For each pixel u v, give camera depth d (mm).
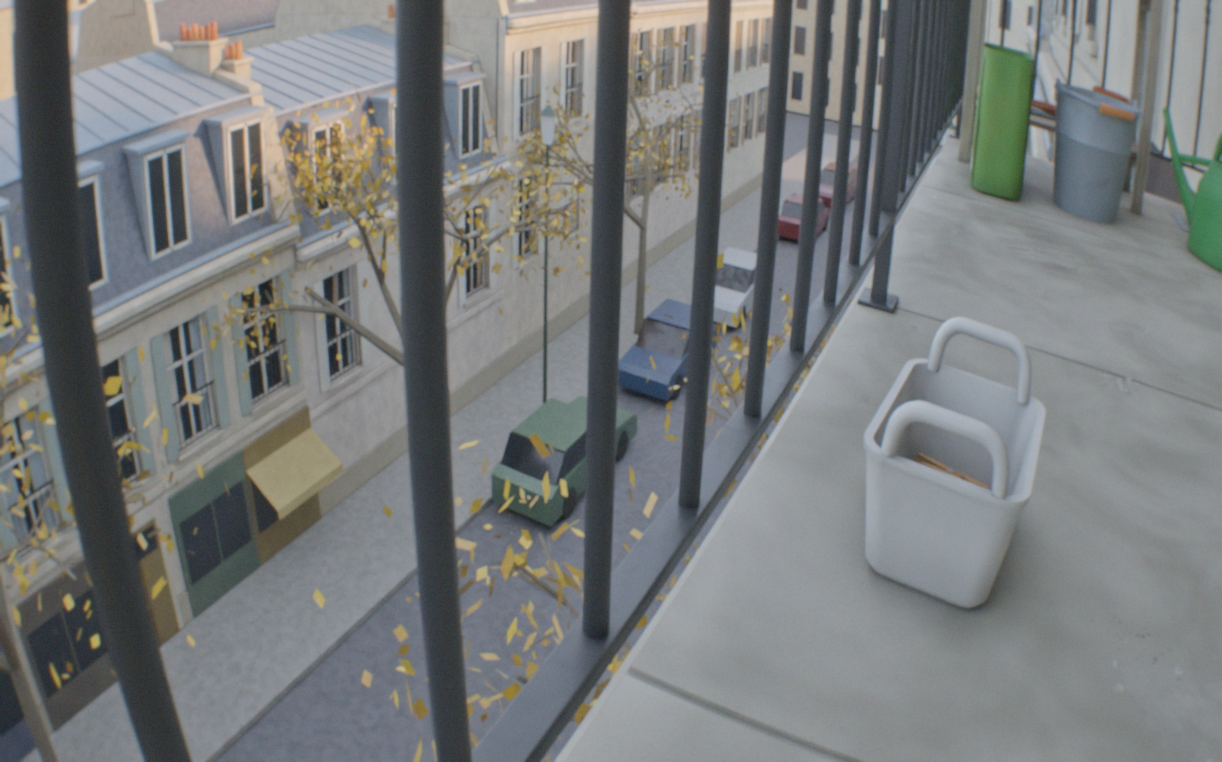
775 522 675
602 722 492
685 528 469
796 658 544
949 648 548
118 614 146
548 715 349
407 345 237
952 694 510
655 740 482
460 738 285
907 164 1133
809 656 545
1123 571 611
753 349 565
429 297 231
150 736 156
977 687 514
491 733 338
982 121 1645
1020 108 1590
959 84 1972
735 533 661
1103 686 501
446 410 247
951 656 541
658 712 501
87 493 136
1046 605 582
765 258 544
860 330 1013
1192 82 2256
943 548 572
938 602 591
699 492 485
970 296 1143
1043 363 964
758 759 470
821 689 519
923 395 713
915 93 1200
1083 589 595
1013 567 624
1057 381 922
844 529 669
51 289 122
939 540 572
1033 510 693
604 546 375
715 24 400
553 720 347
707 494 498
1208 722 453
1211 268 1435
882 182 937
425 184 221
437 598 263
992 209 1580
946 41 1554
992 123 1628
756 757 472
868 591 603
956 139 2197
